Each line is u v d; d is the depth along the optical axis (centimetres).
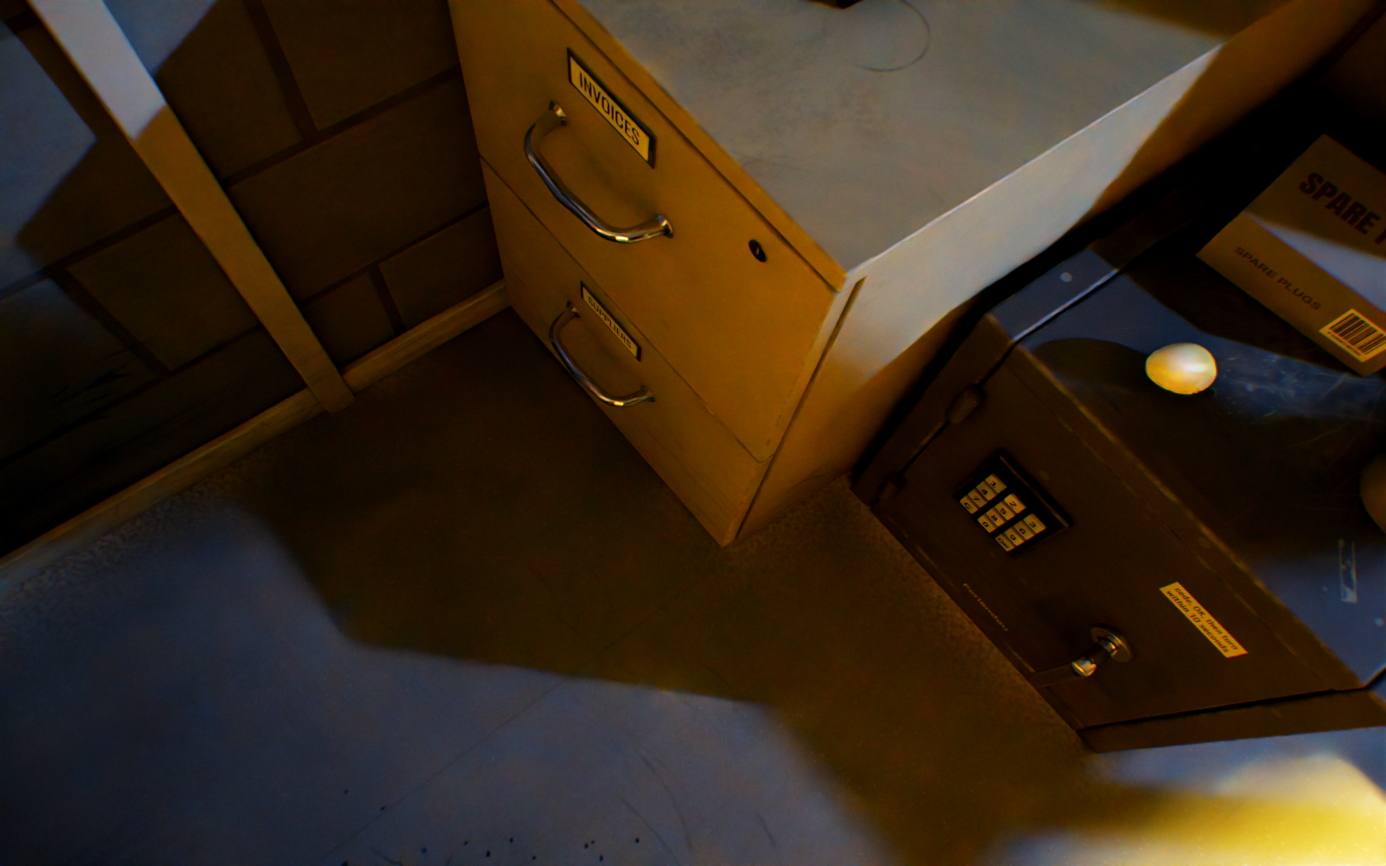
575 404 130.7
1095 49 64.3
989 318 82.5
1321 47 86.1
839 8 64.0
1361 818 119.9
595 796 114.8
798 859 114.0
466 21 79.4
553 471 127.4
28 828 109.6
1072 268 84.4
